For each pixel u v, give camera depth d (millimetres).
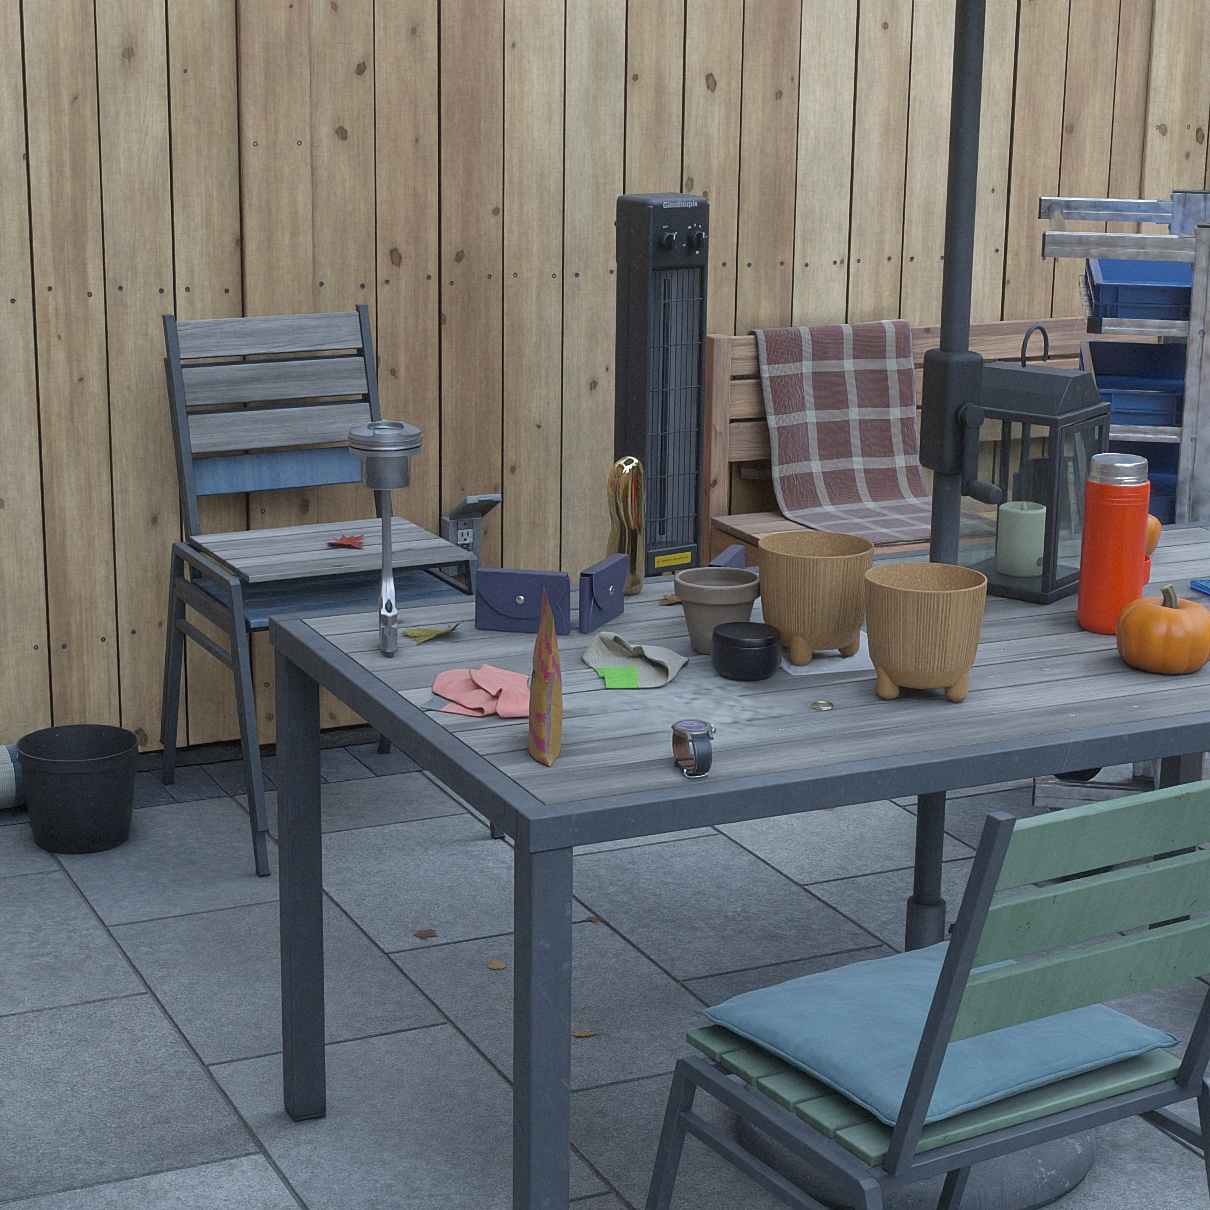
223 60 4769
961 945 2332
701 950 4166
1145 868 2430
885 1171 2484
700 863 4568
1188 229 4767
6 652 4858
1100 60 5629
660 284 4832
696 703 3011
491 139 5042
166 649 4844
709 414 5328
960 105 3134
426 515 5176
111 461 4862
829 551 3254
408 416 5107
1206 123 5797
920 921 3403
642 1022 3880
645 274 4813
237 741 5248
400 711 2965
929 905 3403
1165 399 4261
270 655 5080
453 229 5052
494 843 4657
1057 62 5581
